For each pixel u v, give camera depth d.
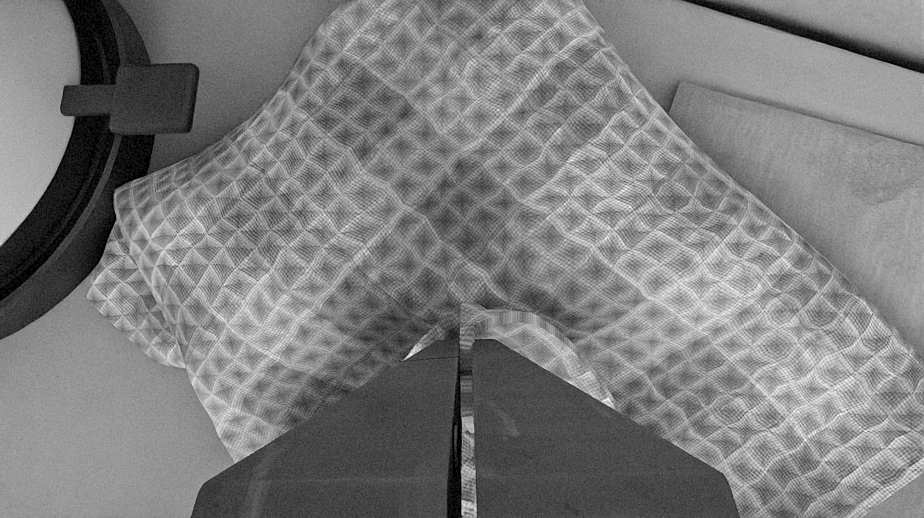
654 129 0.207
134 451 0.257
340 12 0.216
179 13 0.299
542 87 0.204
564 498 0.069
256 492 0.071
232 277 0.217
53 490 0.258
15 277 0.262
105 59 0.282
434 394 0.108
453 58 0.208
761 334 0.206
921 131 0.246
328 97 0.214
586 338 0.213
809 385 0.208
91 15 0.284
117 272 0.262
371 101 0.211
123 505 0.253
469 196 0.202
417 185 0.205
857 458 0.207
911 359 0.206
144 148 0.278
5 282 0.264
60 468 0.260
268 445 0.084
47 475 0.260
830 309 0.204
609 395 0.178
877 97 0.251
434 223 0.201
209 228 0.220
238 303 0.217
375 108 0.211
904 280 0.229
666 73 0.263
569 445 0.081
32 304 0.263
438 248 0.200
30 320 0.271
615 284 0.200
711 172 0.210
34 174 0.243
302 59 0.225
